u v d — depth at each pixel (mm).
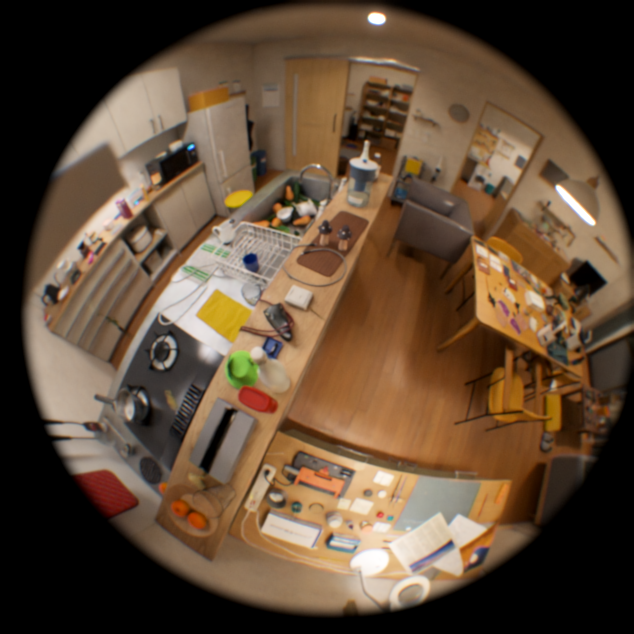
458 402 1557
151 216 1615
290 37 1087
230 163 1892
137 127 797
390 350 1768
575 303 2007
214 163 1734
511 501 954
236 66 1314
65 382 485
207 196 2079
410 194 2131
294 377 641
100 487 217
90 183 60
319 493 618
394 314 1942
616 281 1343
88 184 59
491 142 2862
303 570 373
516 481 1068
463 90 1159
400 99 2906
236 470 473
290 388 623
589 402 1050
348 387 1596
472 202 3391
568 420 1323
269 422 565
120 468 394
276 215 1518
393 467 878
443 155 2050
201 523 314
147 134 932
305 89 1793
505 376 1059
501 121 2298
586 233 1410
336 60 1321
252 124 2355
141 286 1640
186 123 1277
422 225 1764
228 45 975
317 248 901
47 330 596
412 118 1796
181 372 731
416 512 562
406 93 2850
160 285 1898
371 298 2006
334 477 636
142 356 729
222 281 969
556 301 1206
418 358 1747
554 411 1346
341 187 1305
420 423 1469
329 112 2058
